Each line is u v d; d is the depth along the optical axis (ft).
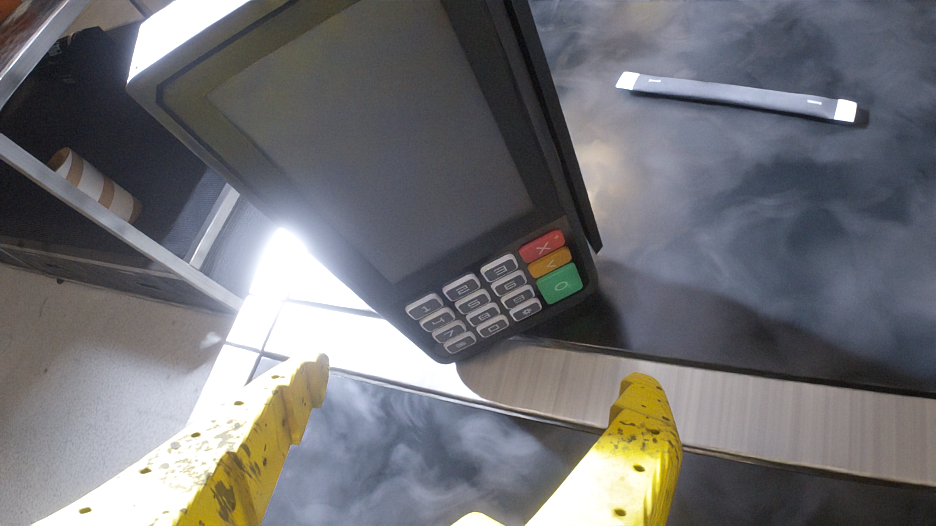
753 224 0.701
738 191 0.733
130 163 4.921
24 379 5.576
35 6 3.169
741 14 0.902
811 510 0.516
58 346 5.632
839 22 0.818
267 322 0.923
